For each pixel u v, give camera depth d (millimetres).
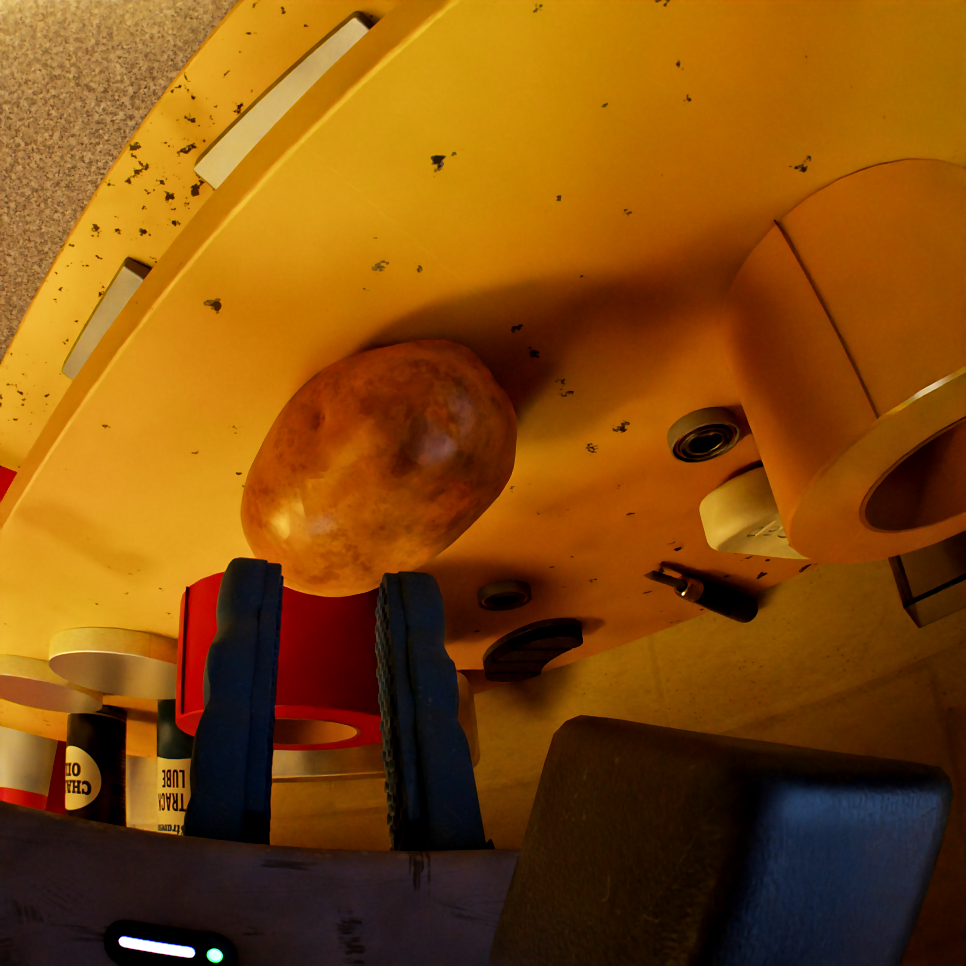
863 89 149
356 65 152
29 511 291
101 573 352
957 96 146
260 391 239
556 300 217
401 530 204
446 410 191
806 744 415
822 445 170
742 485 306
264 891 86
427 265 200
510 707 603
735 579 446
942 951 280
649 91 154
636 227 193
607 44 142
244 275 194
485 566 381
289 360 228
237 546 336
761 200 185
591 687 555
